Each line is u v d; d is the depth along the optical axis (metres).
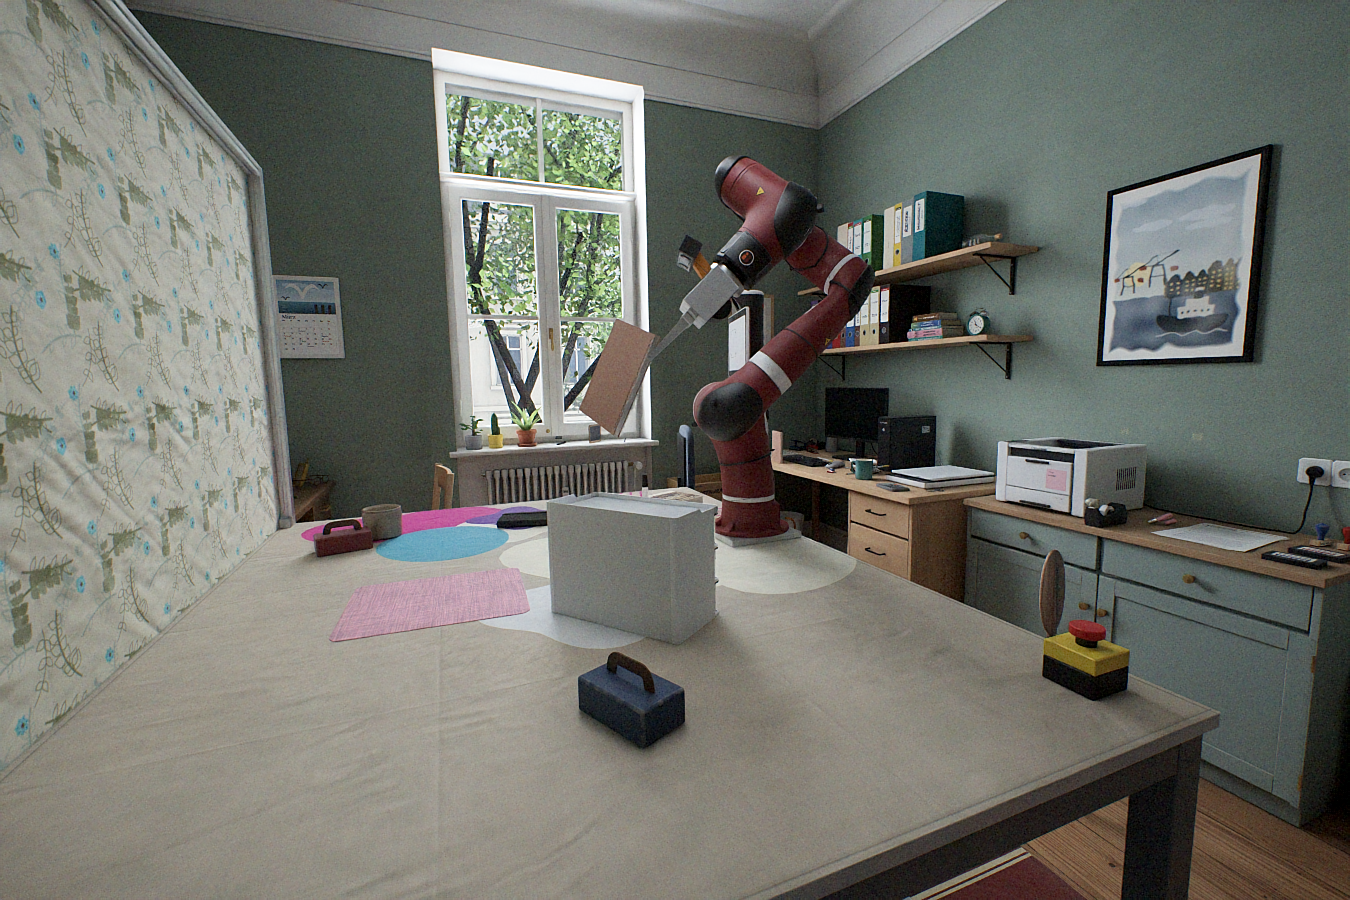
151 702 0.750
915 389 3.360
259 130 2.861
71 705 0.731
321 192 2.984
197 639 0.936
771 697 0.738
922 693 0.741
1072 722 0.673
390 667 0.833
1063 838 1.545
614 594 0.941
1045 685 0.754
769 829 0.521
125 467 0.889
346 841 0.516
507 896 0.458
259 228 1.601
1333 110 1.738
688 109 3.681
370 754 0.637
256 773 0.608
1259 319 1.925
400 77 3.066
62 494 0.740
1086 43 2.377
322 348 3.042
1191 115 2.064
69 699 0.729
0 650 0.624
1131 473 2.146
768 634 0.920
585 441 3.804
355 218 3.053
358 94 3.003
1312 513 1.833
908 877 0.524
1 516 0.638
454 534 1.564
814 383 4.250
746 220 0.941
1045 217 2.582
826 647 0.872
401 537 1.543
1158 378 2.209
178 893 0.465
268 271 1.613
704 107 3.707
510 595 1.104
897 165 3.386
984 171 2.854
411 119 3.105
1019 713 0.693
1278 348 1.885
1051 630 1.639
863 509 2.708
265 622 1.000
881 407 3.299
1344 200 1.728
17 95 0.704
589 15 3.321
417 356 3.231
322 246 3.009
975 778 0.583
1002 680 0.769
